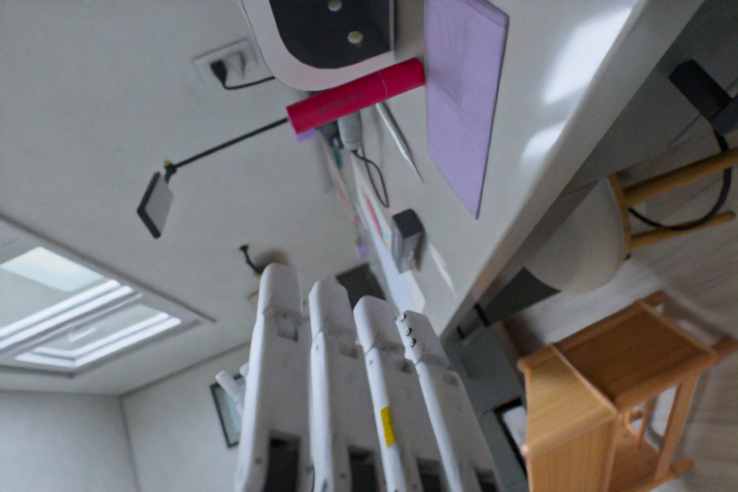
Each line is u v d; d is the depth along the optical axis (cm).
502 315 116.6
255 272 161.5
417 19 23.5
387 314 15.6
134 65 72.5
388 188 53.4
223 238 140.7
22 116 71.5
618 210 58.8
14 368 170.2
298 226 155.0
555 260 71.8
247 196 124.6
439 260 43.0
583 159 18.5
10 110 69.4
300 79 27.7
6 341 153.1
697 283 97.8
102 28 64.2
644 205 103.8
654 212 103.0
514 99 17.6
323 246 180.5
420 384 12.8
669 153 91.2
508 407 209.1
